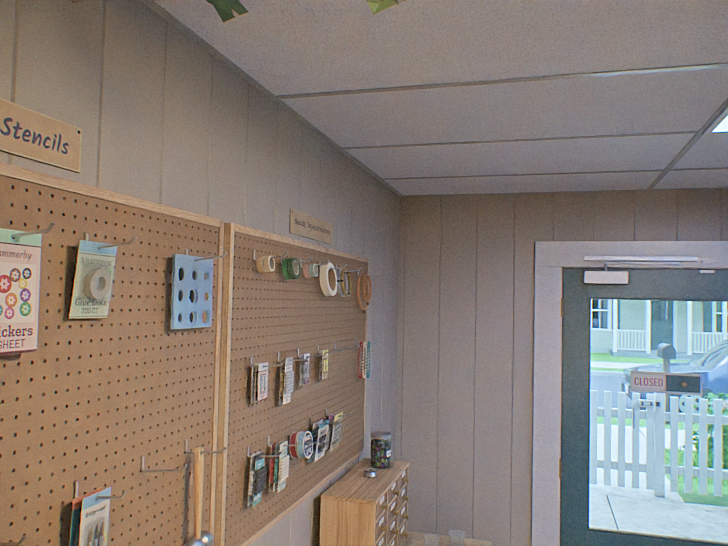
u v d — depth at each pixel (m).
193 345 1.378
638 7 1.211
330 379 2.268
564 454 3.142
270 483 1.727
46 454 0.973
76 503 1.000
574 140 2.197
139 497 1.203
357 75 1.613
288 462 1.756
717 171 2.638
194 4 1.242
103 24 1.128
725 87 1.637
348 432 2.485
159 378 1.257
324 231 2.244
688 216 3.035
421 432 3.343
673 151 2.318
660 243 3.045
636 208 3.101
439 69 1.558
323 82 1.670
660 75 1.564
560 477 3.129
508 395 3.228
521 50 1.430
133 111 1.209
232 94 1.589
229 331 1.526
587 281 3.097
